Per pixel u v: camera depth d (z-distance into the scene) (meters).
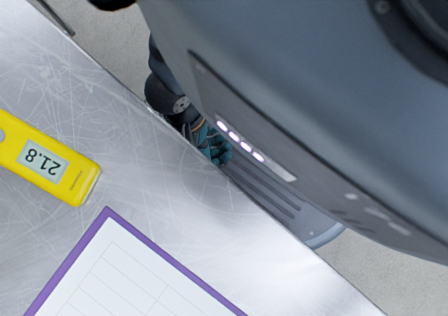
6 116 0.443
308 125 0.141
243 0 0.132
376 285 1.325
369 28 0.131
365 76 0.130
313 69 0.131
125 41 1.388
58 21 0.825
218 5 0.133
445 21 0.117
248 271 0.446
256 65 0.136
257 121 0.182
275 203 1.126
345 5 0.131
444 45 0.128
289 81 0.133
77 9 1.398
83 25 1.394
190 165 0.454
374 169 0.137
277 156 0.222
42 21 0.467
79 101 0.461
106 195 0.453
